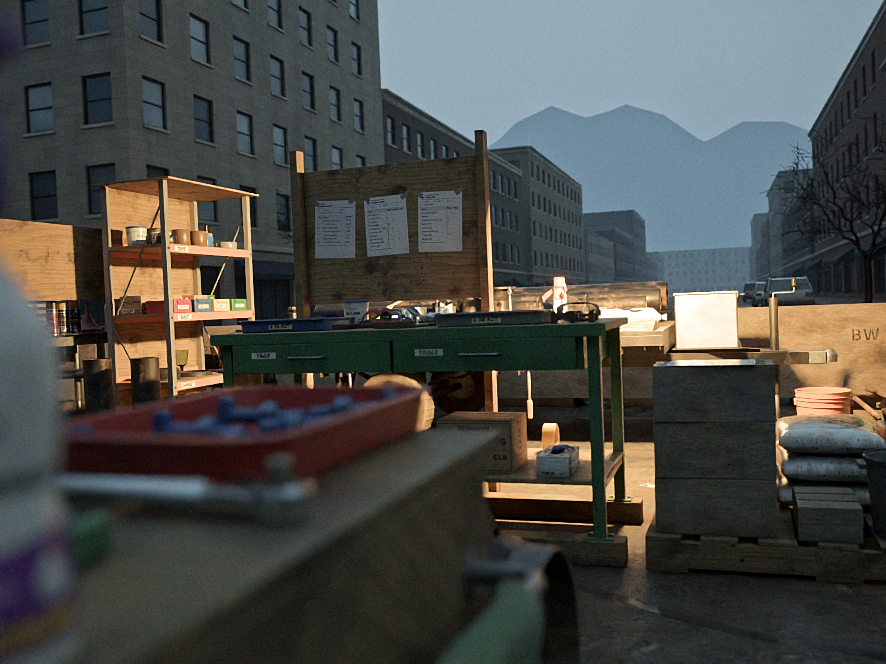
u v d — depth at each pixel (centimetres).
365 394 101.9
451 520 76.9
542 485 421.1
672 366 281.3
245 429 76.2
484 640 60.6
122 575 46.9
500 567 80.2
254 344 329.8
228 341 333.7
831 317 672.6
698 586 265.9
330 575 53.5
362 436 80.6
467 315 303.5
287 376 830.8
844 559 262.2
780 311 685.7
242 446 64.5
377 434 84.2
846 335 668.4
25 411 32.7
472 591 81.1
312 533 54.3
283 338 325.4
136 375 440.1
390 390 95.9
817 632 225.8
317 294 405.4
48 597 33.4
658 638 226.8
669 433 283.0
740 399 275.4
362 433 80.5
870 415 504.2
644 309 548.6
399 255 390.5
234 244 539.3
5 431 31.9
